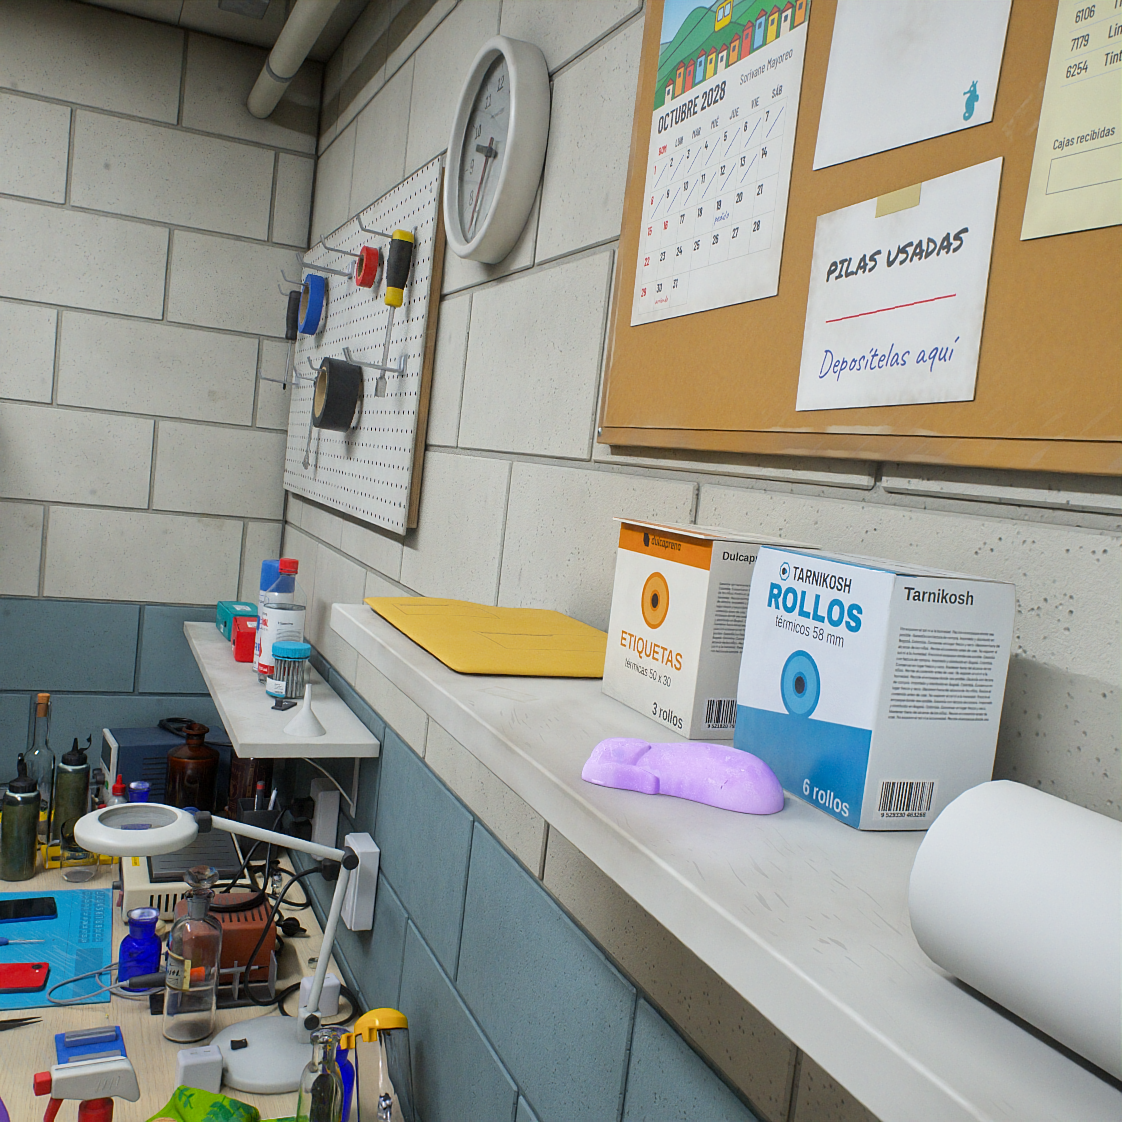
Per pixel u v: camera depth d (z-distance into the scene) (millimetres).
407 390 1511
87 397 2283
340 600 1908
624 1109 873
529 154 1150
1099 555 497
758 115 753
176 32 2261
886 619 452
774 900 374
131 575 2360
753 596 546
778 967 330
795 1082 678
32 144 2188
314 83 2377
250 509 2438
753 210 751
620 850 428
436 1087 1276
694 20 845
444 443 1416
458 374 1381
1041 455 514
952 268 572
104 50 2215
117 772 2229
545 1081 1003
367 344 1749
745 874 395
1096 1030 263
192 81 2285
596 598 972
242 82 2322
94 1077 1074
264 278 2388
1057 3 522
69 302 2248
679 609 607
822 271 674
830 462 680
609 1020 898
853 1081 297
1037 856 289
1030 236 526
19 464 2250
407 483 1480
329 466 1958
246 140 2341
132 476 2335
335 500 1892
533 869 1059
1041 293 519
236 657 2034
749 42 770
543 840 1044
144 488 2347
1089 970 264
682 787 480
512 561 1166
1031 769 524
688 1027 787
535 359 1145
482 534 1259
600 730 588
